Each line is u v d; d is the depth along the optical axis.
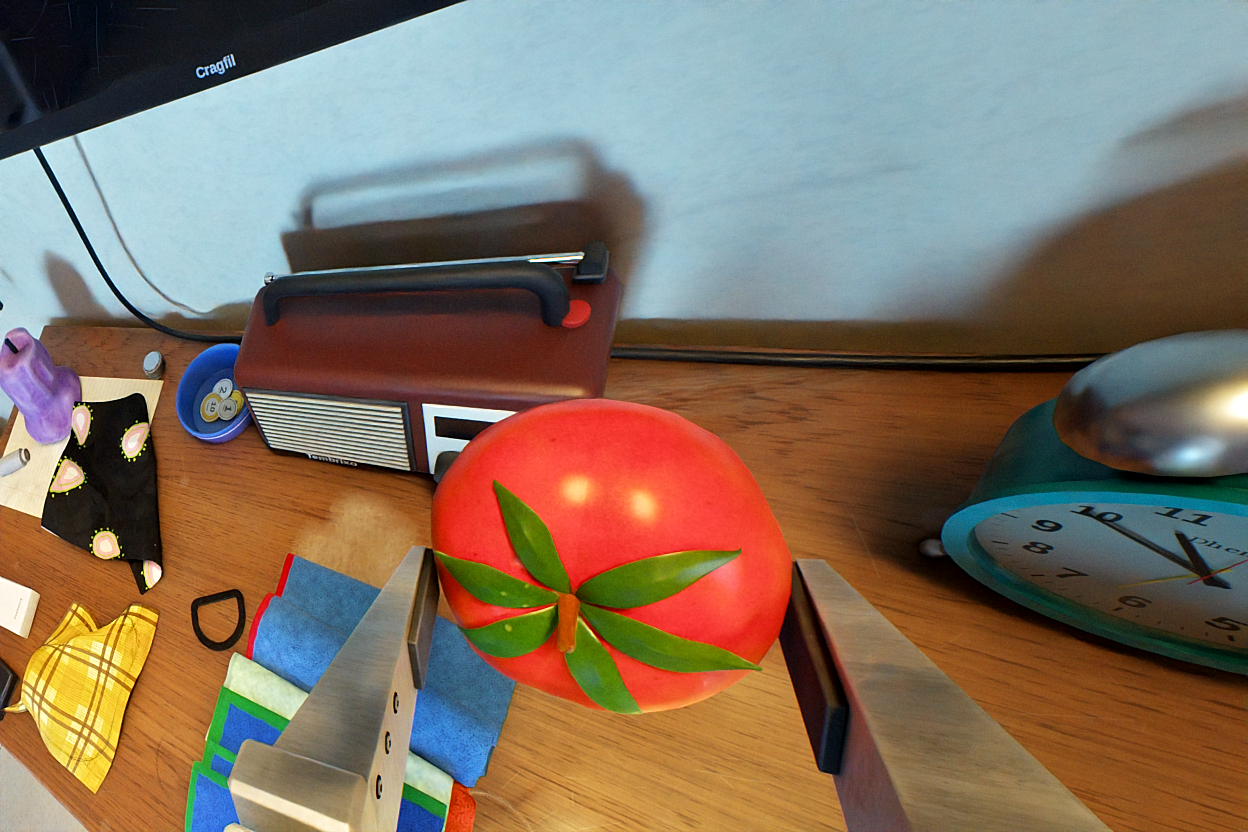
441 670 0.358
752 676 0.284
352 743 0.110
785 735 0.272
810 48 0.230
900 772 0.073
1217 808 0.205
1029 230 0.241
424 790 0.333
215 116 0.398
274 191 0.425
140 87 0.311
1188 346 0.175
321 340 0.387
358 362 0.364
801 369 0.309
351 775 0.101
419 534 0.403
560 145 0.304
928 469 0.271
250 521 0.492
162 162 0.458
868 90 0.232
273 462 0.497
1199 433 0.170
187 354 0.606
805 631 0.093
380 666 0.122
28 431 0.703
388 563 0.410
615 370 0.362
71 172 0.525
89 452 0.646
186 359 0.604
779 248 0.292
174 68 0.291
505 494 0.113
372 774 0.105
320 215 0.422
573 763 0.315
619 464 0.103
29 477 0.707
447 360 0.329
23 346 0.636
